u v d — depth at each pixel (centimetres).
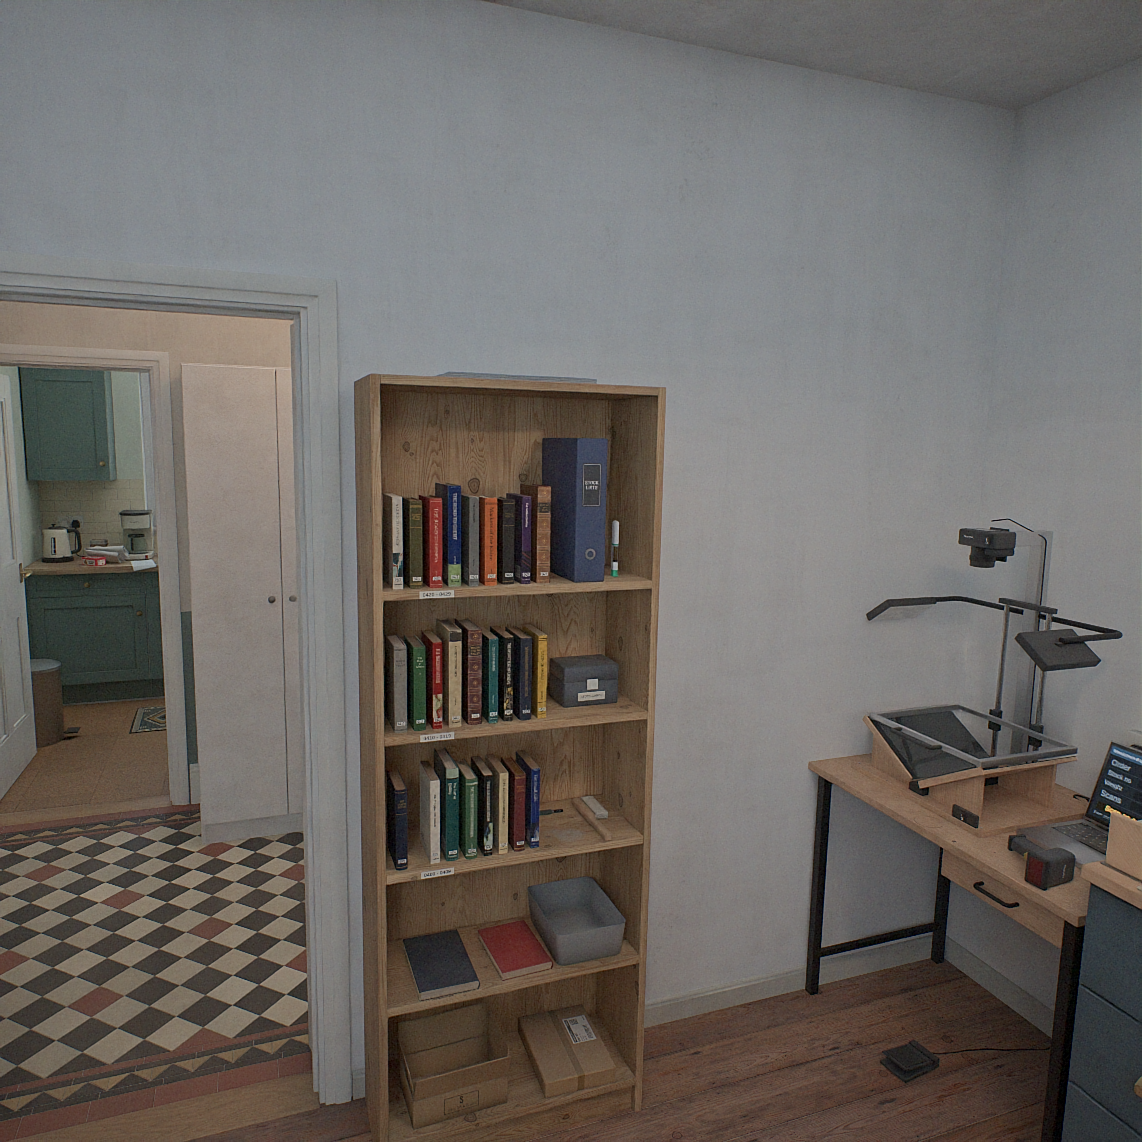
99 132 175.9
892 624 267.7
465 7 197.5
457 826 196.2
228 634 352.2
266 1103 222.3
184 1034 247.8
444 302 205.2
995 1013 264.2
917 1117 222.5
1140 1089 160.8
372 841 193.3
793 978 272.0
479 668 192.7
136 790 416.9
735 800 256.0
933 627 273.8
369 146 194.4
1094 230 234.1
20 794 409.9
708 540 240.1
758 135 228.0
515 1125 212.1
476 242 205.9
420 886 221.2
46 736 473.0
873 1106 225.8
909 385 257.1
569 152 210.8
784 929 269.7
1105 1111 170.4
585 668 207.9
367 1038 215.2
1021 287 256.4
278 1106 221.3
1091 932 171.8
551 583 194.9
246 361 385.7
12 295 178.1
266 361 388.7
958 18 202.6
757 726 255.0
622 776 222.1
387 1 191.5
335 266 195.5
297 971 278.0
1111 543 232.3
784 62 227.3
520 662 195.8
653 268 222.8
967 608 277.8
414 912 221.6
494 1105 210.2
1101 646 236.1
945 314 258.0
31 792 412.4
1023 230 255.1
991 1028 257.3
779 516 247.3
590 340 219.5
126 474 582.6
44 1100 222.5
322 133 190.6
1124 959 165.5
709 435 235.6
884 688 270.2
